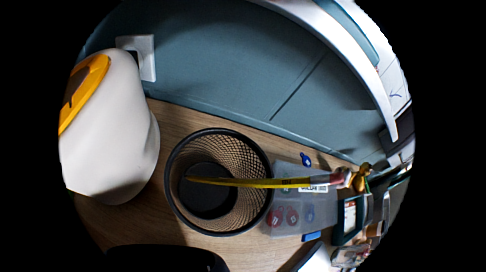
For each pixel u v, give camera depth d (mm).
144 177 108
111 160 54
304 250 148
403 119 100
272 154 230
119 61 52
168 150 171
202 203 150
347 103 158
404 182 273
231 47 127
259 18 92
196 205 146
